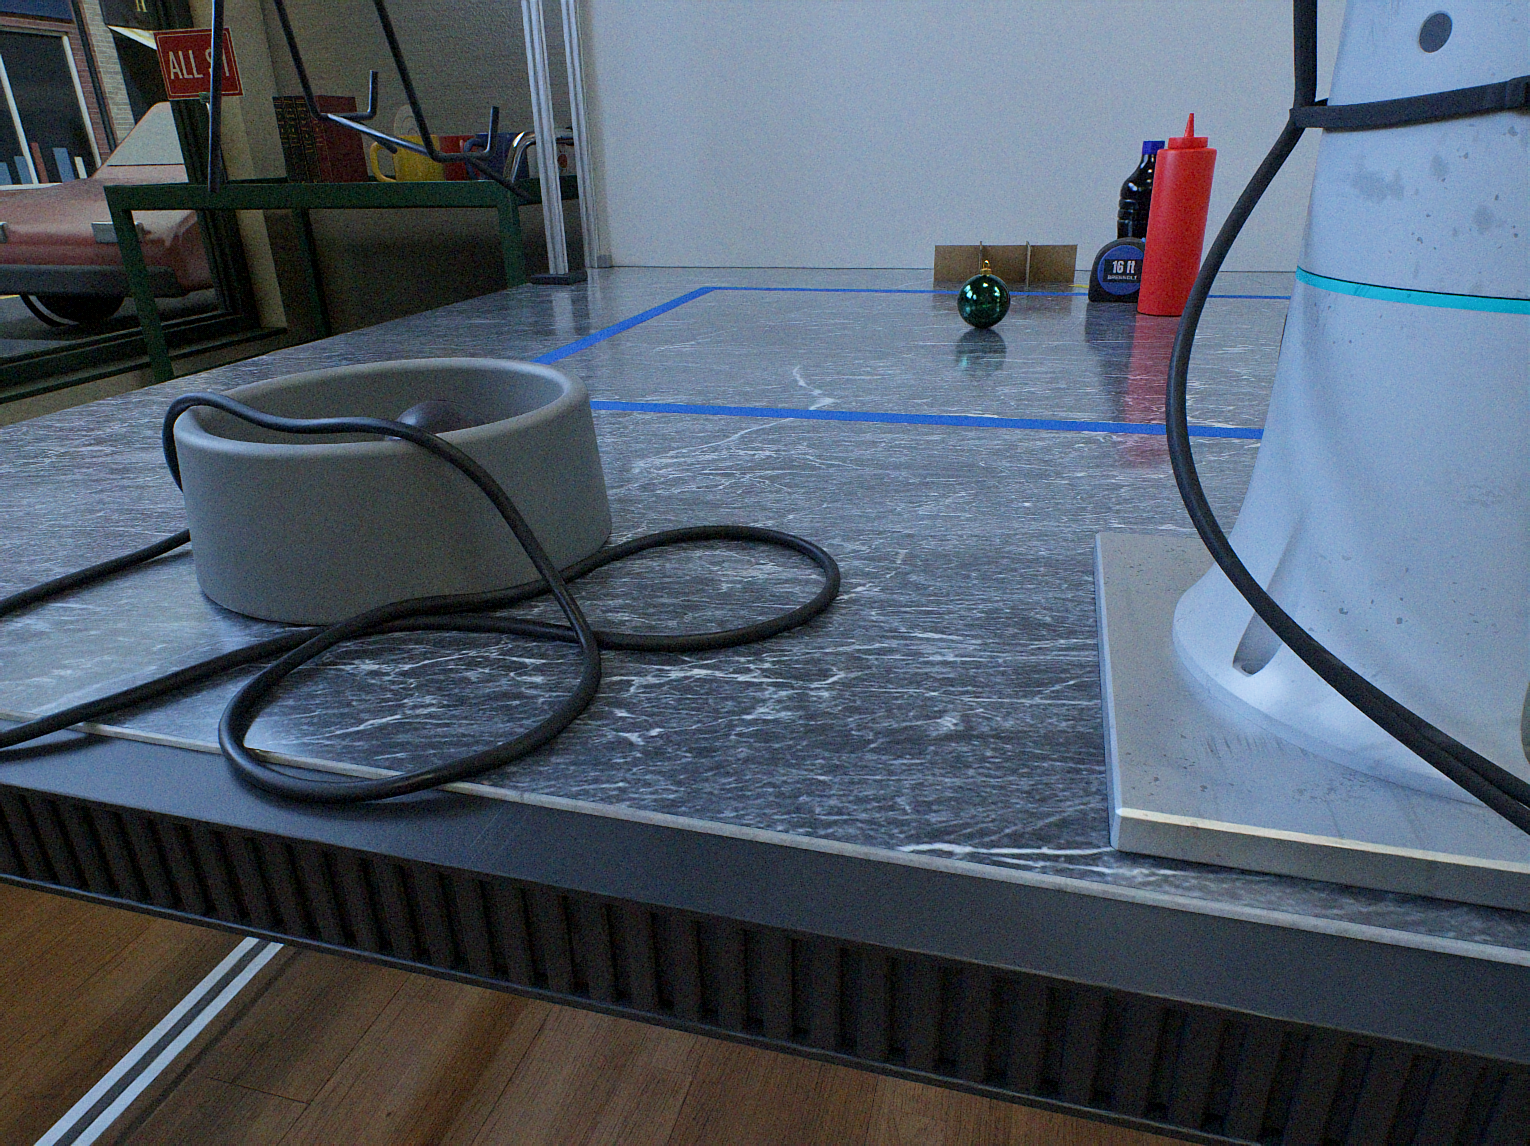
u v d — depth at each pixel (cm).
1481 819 24.7
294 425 39.4
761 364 84.5
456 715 33.1
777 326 101.8
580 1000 27.4
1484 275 23.0
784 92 139.9
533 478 41.1
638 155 148.9
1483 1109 21.4
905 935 23.9
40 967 123.6
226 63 168.1
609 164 150.6
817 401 72.0
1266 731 28.5
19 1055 111.5
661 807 28.2
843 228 145.0
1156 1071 23.4
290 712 33.5
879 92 136.7
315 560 38.3
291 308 226.5
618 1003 27.2
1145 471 55.3
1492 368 23.4
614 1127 101.6
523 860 26.7
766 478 55.7
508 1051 110.5
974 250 129.1
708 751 30.7
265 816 28.7
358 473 37.3
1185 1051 22.6
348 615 39.0
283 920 30.5
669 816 28.0
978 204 138.9
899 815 27.6
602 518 46.3
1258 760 27.2
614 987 27.1
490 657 36.8
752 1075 106.9
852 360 85.2
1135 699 30.3
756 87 140.7
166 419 44.1
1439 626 25.5
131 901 31.4
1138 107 129.1
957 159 137.3
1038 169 135.1
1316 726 27.4
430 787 29.2
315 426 38.9
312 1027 114.1
